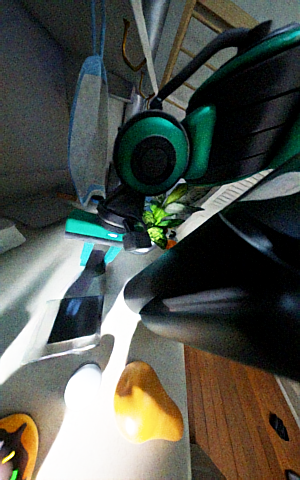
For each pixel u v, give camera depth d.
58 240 0.312
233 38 0.066
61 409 0.136
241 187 0.820
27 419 0.118
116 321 0.219
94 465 0.119
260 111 0.073
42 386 0.143
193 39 0.510
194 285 0.080
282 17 0.449
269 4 0.435
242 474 0.575
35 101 0.312
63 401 0.140
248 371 0.924
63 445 0.121
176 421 0.138
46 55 0.288
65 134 0.435
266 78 0.063
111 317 0.221
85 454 0.122
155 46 0.500
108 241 0.185
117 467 0.122
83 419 0.136
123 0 0.145
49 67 0.303
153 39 0.482
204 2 0.444
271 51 0.057
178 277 0.092
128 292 0.209
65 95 0.370
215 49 0.068
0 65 0.236
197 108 0.079
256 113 0.073
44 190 0.453
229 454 0.606
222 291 0.065
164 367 0.193
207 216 1.071
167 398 0.148
